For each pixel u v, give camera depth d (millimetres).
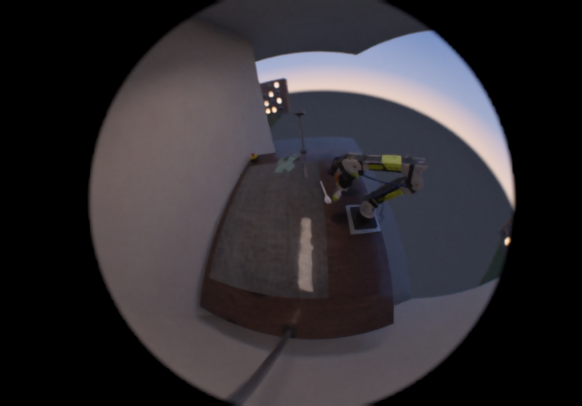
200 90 390
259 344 293
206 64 298
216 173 749
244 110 994
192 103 380
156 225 275
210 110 555
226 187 878
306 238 610
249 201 812
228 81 610
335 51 1216
